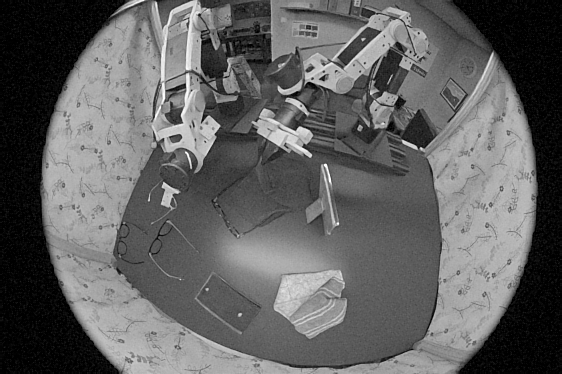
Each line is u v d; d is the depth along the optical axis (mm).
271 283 326
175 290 288
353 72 224
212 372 122
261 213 395
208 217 391
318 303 253
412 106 1391
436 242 361
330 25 882
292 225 392
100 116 170
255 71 2575
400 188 451
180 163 190
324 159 487
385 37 140
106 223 274
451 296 204
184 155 204
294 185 434
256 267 342
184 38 122
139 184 426
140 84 291
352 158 483
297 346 247
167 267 315
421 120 743
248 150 494
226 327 262
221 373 129
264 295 312
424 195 443
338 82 236
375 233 384
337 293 293
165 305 259
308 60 239
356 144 451
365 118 404
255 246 365
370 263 348
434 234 375
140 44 167
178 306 267
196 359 142
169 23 88
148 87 339
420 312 255
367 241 375
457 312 138
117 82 180
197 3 80
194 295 292
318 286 306
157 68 332
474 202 231
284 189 426
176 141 519
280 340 255
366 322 271
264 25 2680
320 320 238
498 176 121
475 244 189
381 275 331
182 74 158
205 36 177
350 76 227
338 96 1425
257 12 2302
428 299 272
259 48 3405
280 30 1040
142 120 386
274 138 294
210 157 480
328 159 488
